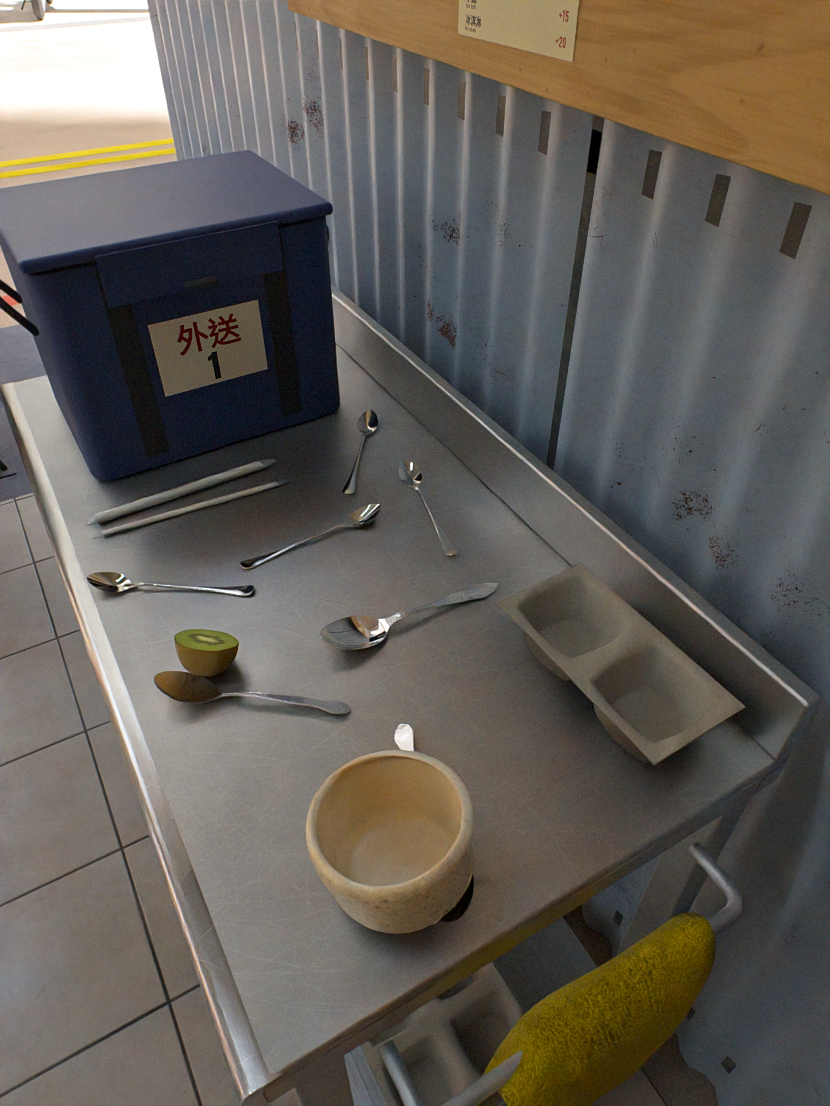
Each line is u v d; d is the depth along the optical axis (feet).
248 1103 1.617
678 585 2.315
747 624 2.445
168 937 4.340
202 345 2.968
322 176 4.039
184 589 2.669
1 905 4.476
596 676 2.206
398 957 1.784
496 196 2.830
